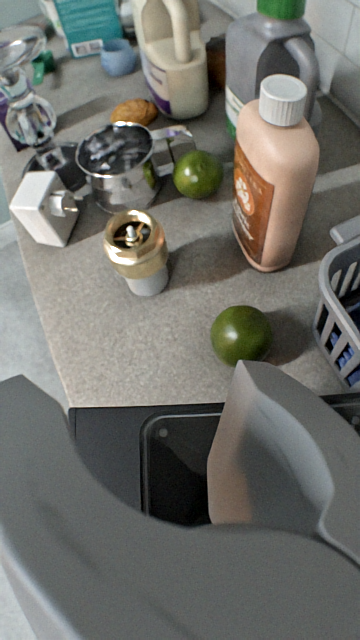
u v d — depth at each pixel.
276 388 0.122
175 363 0.483
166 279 0.509
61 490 0.072
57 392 1.412
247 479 0.128
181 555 0.064
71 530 0.064
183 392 0.470
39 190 0.471
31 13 0.829
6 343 1.494
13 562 0.057
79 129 0.636
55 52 0.746
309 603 0.058
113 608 0.053
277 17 0.344
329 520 0.074
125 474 0.235
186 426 0.251
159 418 0.228
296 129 0.315
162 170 0.566
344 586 0.061
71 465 0.079
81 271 0.536
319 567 0.064
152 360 0.486
